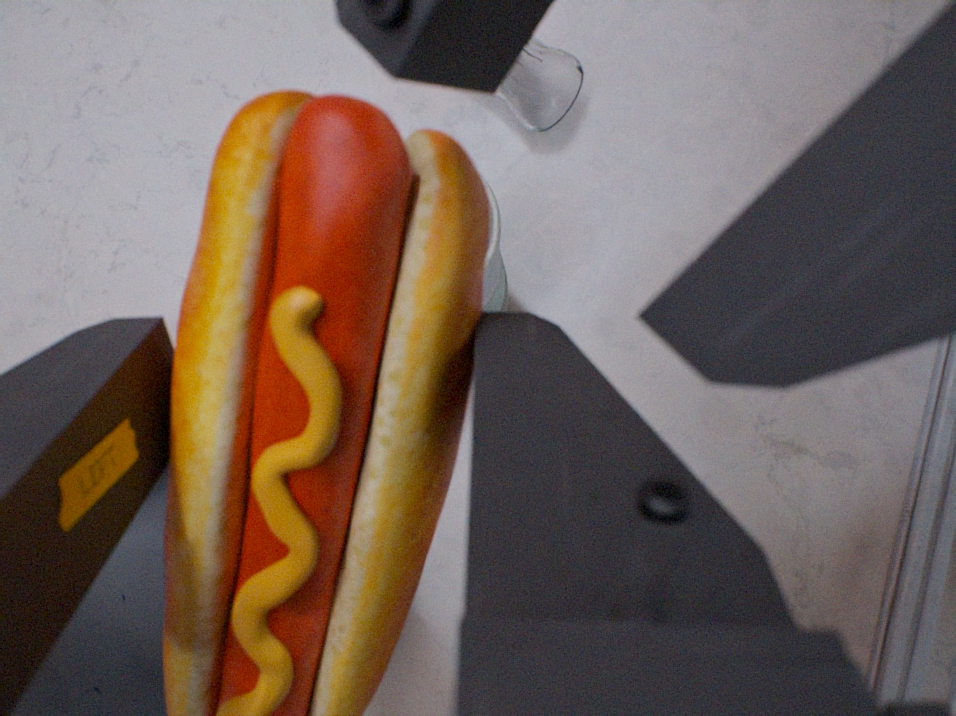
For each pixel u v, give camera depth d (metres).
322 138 0.089
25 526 0.088
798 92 0.450
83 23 0.495
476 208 0.101
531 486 0.083
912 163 0.051
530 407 0.097
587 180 0.444
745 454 0.398
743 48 0.460
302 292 0.095
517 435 0.091
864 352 0.057
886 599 0.370
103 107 0.477
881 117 0.051
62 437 0.096
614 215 0.437
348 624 0.127
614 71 0.461
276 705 0.126
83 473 0.100
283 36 0.483
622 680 0.054
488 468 0.086
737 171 0.439
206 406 0.109
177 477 0.120
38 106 0.481
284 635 0.125
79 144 0.472
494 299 0.357
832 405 0.401
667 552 0.073
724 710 0.051
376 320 0.103
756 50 0.459
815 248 0.056
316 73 0.474
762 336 0.061
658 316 0.065
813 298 0.057
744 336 0.061
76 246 0.453
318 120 0.089
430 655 0.382
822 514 0.387
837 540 0.384
